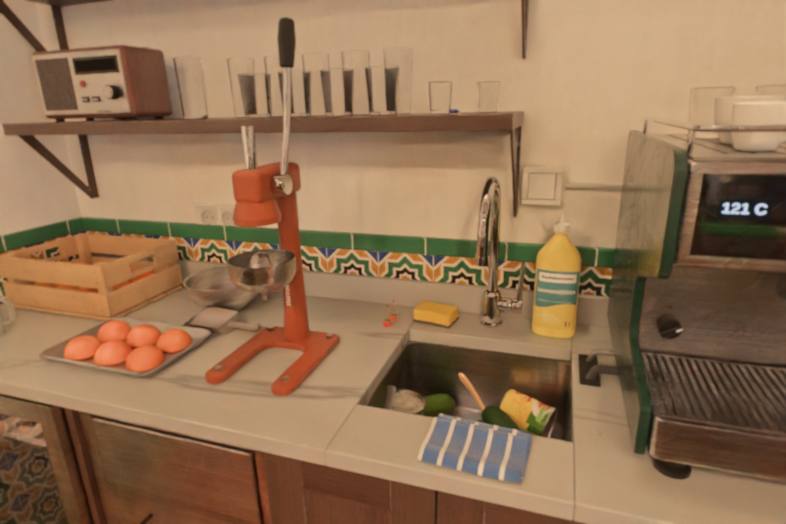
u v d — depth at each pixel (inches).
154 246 56.90
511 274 47.62
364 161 49.43
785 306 28.02
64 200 61.75
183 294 55.95
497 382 44.44
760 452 23.57
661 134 36.70
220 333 45.87
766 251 21.84
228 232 56.49
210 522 38.25
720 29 37.22
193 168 56.28
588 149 42.56
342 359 40.54
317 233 52.80
